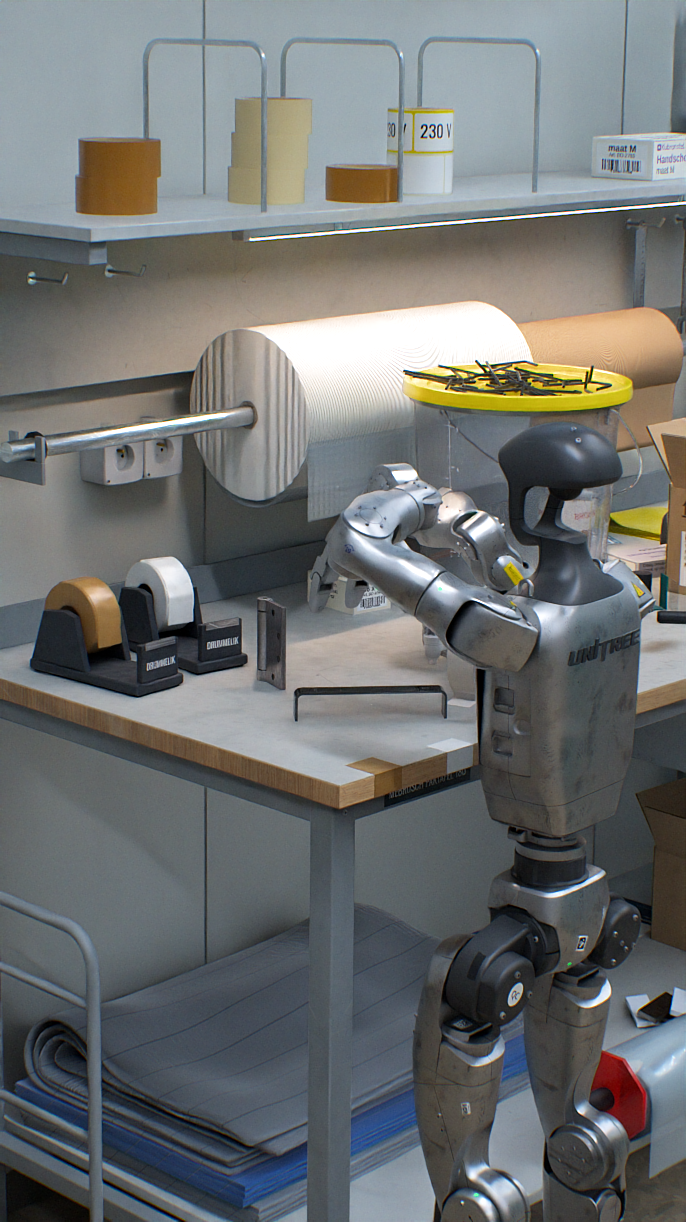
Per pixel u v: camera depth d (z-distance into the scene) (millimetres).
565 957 2966
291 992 3679
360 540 2839
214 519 3778
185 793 3840
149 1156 3390
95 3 3431
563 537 2891
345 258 3827
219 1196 3300
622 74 4296
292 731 3102
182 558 3744
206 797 3877
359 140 3856
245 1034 3588
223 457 3591
